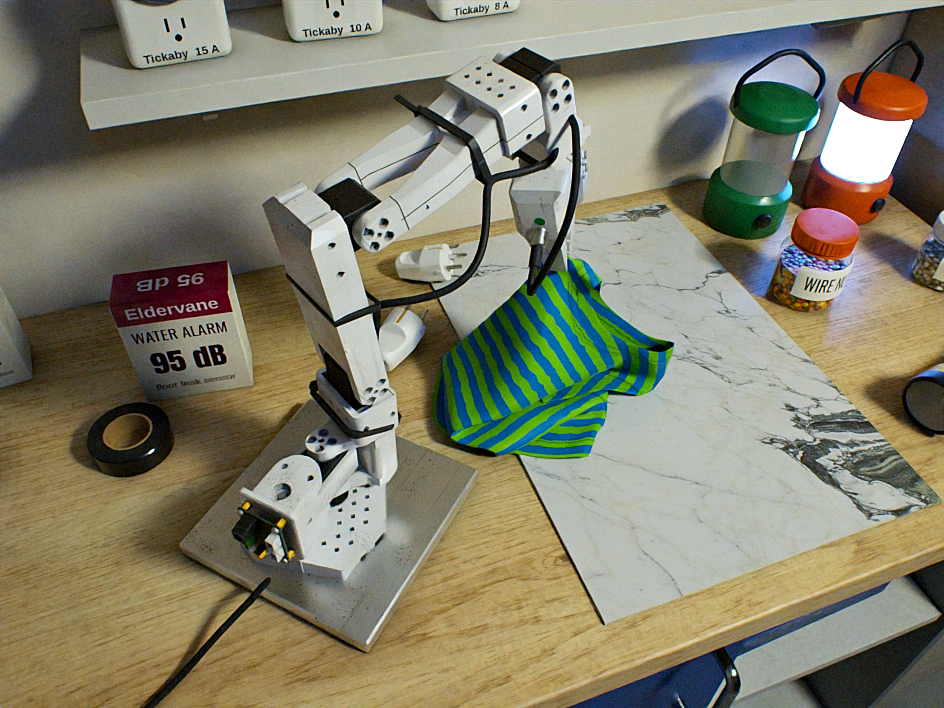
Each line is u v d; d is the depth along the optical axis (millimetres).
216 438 642
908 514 600
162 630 524
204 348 642
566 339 621
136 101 522
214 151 702
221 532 563
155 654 512
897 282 804
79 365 699
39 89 616
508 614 536
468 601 543
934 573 971
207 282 614
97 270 740
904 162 935
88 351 712
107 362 703
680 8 644
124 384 684
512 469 625
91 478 611
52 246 708
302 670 506
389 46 580
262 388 683
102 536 574
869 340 740
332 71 556
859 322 758
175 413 661
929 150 898
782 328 750
